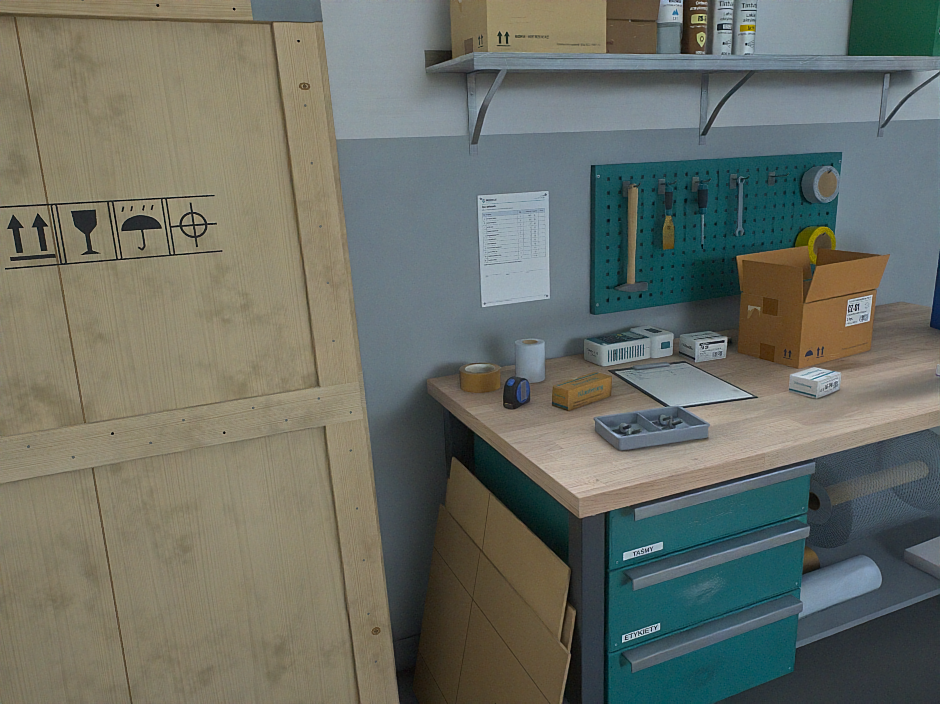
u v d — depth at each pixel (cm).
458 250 193.4
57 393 147.7
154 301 153.3
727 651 156.5
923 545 226.3
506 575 162.7
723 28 188.4
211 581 161.8
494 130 189.8
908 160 251.5
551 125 195.8
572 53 161.3
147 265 152.3
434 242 190.3
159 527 156.9
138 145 150.1
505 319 203.7
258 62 157.9
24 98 142.0
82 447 148.2
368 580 173.5
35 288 145.0
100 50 146.4
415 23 175.7
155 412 153.9
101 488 152.0
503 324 203.8
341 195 169.3
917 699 197.8
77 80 145.2
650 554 141.3
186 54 152.4
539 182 198.3
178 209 153.8
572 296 210.6
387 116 178.1
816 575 202.6
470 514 181.2
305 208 161.7
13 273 143.4
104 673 154.8
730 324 236.7
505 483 178.1
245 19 154.2
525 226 199.2
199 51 153.3
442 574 193.4
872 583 206.0
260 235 160.5
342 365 167.4
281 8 156.7
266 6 155.5
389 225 184.5
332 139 167.2
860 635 223.5
